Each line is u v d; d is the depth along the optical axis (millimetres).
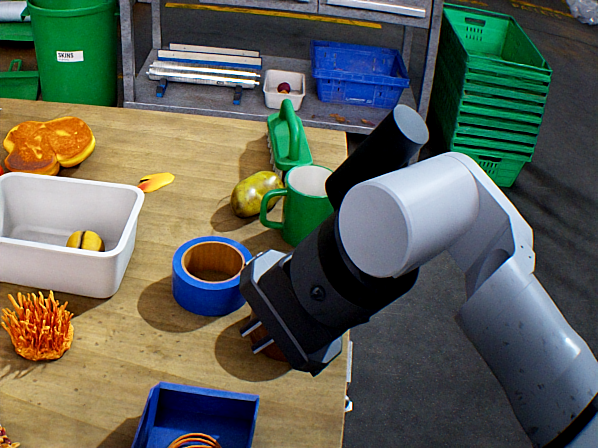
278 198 987
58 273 855
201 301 816
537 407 307
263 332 748
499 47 2445
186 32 3661
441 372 1592
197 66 2666
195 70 2668
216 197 1035
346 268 451
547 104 2813
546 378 306
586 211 2064
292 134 1019
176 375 751
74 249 817
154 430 683
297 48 3422
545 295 339
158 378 750
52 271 856
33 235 984
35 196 970
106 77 2820
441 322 1749
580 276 1778
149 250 943
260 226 967
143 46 3525
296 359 550
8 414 719
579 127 2605
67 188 946
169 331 811
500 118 2125
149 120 1247
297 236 906
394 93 2374
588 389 283
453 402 1496
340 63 2625
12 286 899
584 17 4045
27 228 997
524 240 373
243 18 3812
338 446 636
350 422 1515
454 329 1716
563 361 302
